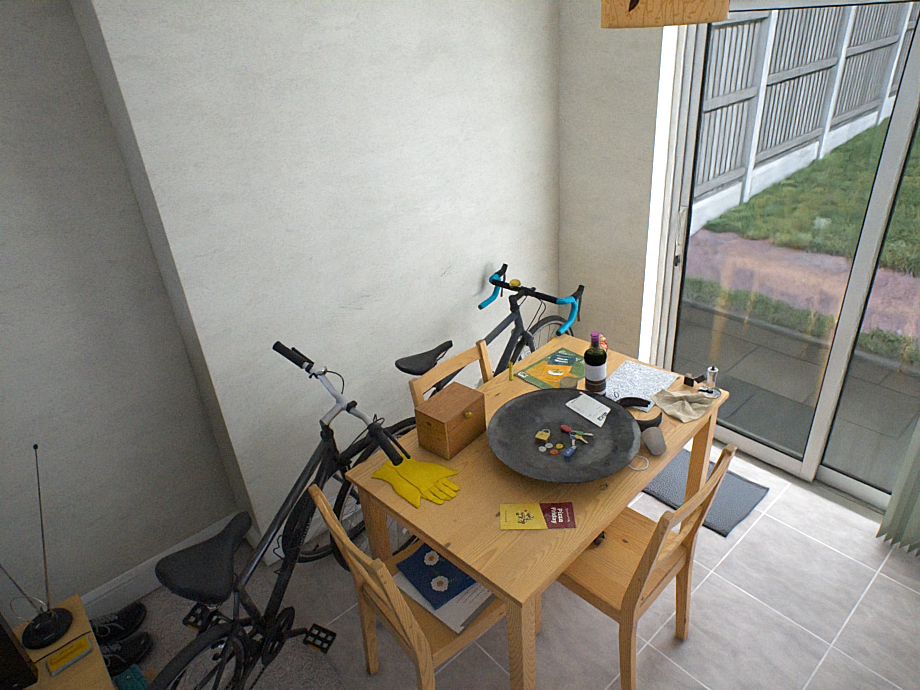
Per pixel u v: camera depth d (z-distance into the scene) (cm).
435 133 247.6
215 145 192.8
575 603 233.6
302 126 209.7
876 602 223.9
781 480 281.4
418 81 234.3
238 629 178.0
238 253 209.5
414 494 186.9
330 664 219.3
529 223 302.8
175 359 230.6
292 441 250.4
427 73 235.8
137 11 167.6
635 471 188.7
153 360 225.2
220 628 168.5
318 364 199.8
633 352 312.0
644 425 202.9
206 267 203.7
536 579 156.8
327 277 236.2
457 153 258.5
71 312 201.9
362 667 217.4
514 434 201.6
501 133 271.3
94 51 176.0
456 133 254.7
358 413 193.8
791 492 274.4
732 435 300.0
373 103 224.7
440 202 261.1
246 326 220.3
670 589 235.5
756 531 256.7
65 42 177.9
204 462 252.8
